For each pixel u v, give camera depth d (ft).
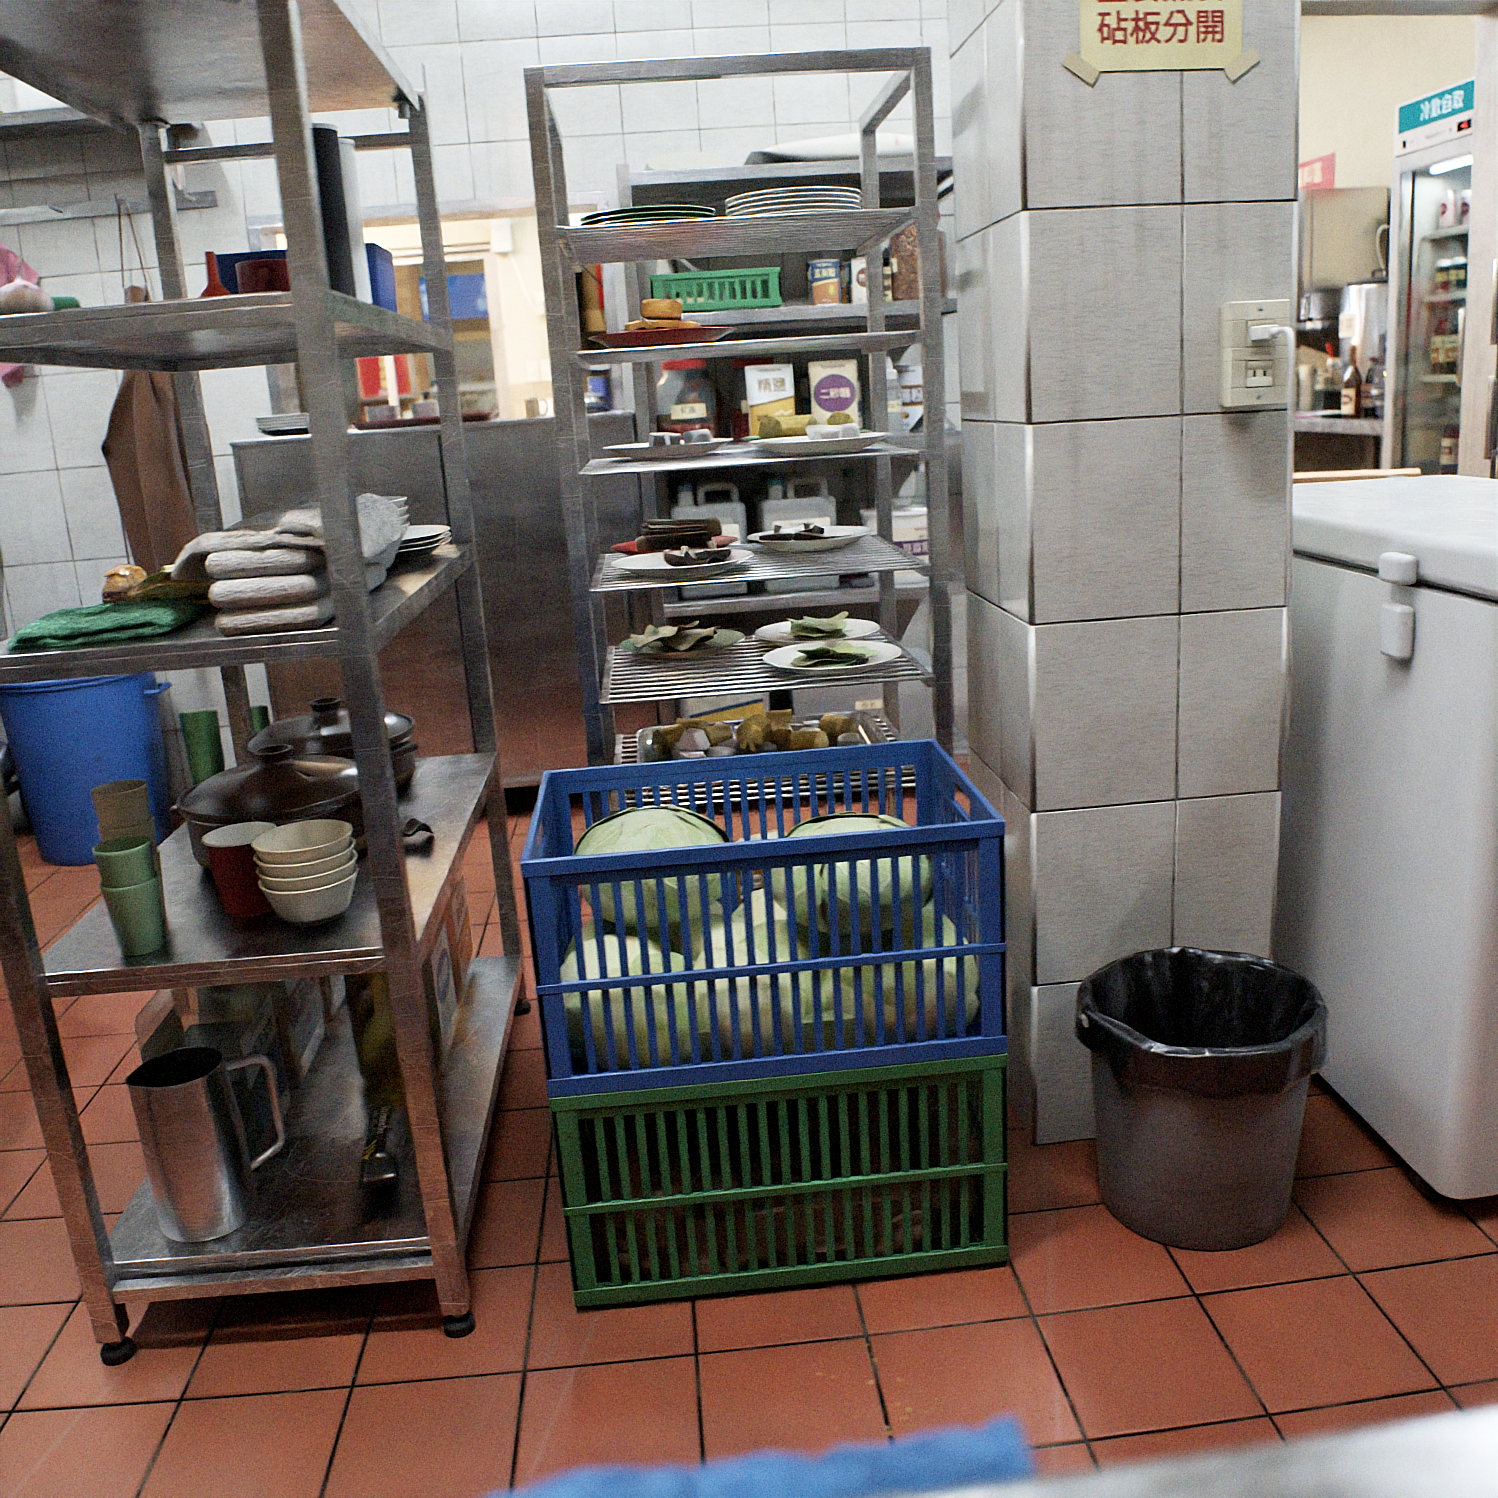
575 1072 5.147
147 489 11.205
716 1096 4.983
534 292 24.752
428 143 6.591
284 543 4.401
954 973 5.123
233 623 4.429
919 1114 5.086
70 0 4.468
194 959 4.748
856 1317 5.061
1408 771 5.309
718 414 11.387
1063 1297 5.084
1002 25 5.089
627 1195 5.072
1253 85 5.015
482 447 10.757
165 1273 5.034
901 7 11.117
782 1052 4.969
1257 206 5.133
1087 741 5.643
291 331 5.368
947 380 11.953
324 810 5.542
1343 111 18.877
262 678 12.135
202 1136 5.039
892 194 11.468
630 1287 5.164
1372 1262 5.125
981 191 5.631
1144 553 5.455
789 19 11.074
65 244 11.048
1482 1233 5.234
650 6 10.960
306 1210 5.301
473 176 11.195
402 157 11.107
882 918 5.001
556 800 5.864
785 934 5.274
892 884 4.832
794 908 4.825
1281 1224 5.389
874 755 5.932
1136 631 5.537
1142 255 5.149
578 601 5.940
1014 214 5.193
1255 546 5.484
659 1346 4.966
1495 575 4.625
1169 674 5.596
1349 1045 5.967
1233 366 5.137
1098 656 5.551
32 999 4.598
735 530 10.813
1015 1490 1.121
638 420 10.397
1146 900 5.855
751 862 4.765
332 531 4.278
